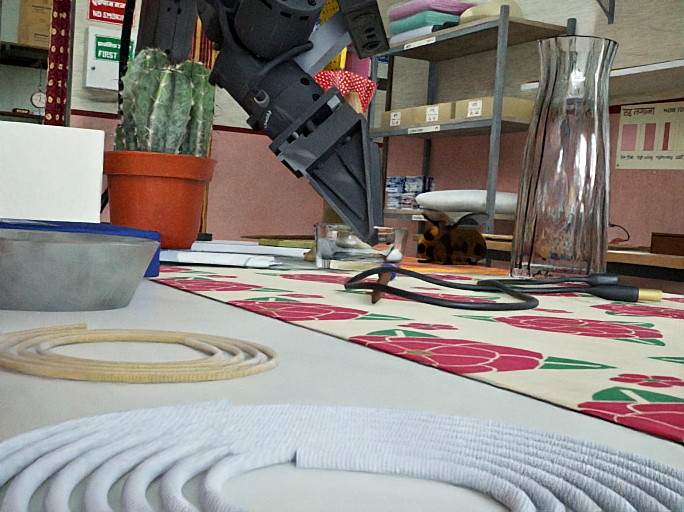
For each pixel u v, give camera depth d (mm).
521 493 146
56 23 4617
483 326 398
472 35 3642
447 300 466
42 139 703
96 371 231
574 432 208
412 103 4501
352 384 249
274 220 5232
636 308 551
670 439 205
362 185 727
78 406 202
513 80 3792
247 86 718
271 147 733
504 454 172
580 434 206
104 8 4721
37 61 8423
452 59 4201
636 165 3160
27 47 8011
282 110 756
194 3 1051
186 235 922
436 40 3694
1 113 8566
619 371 295
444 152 4231
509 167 3793
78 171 715
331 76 3859
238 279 579
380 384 252
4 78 8763
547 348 339
